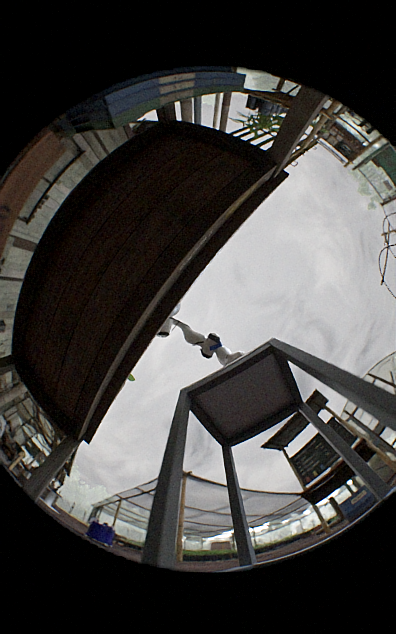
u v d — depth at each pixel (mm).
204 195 437
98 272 444
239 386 549
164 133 380
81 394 480
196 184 431
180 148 405
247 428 571
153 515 95
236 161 423
